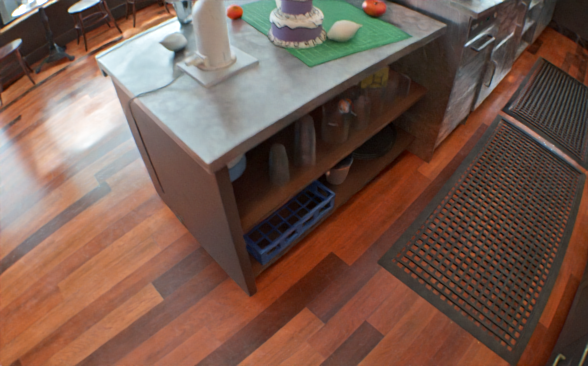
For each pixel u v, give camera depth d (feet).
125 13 11.543
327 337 4.214
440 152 6.249
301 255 5.000
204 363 3.997
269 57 3.473
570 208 5.254
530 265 4.597
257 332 4.280
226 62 3.282
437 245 5.004
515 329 3.982
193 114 2.909
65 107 7.697
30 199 5.760
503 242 4.929
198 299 4.578
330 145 4.368
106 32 10.594
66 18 9.873
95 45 9.964
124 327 4.263
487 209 5.339
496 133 6.558
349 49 3.545
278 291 4.652
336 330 4.270
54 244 5.106
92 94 7.947
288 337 4.231
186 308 4.488
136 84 3.291
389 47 3.612
